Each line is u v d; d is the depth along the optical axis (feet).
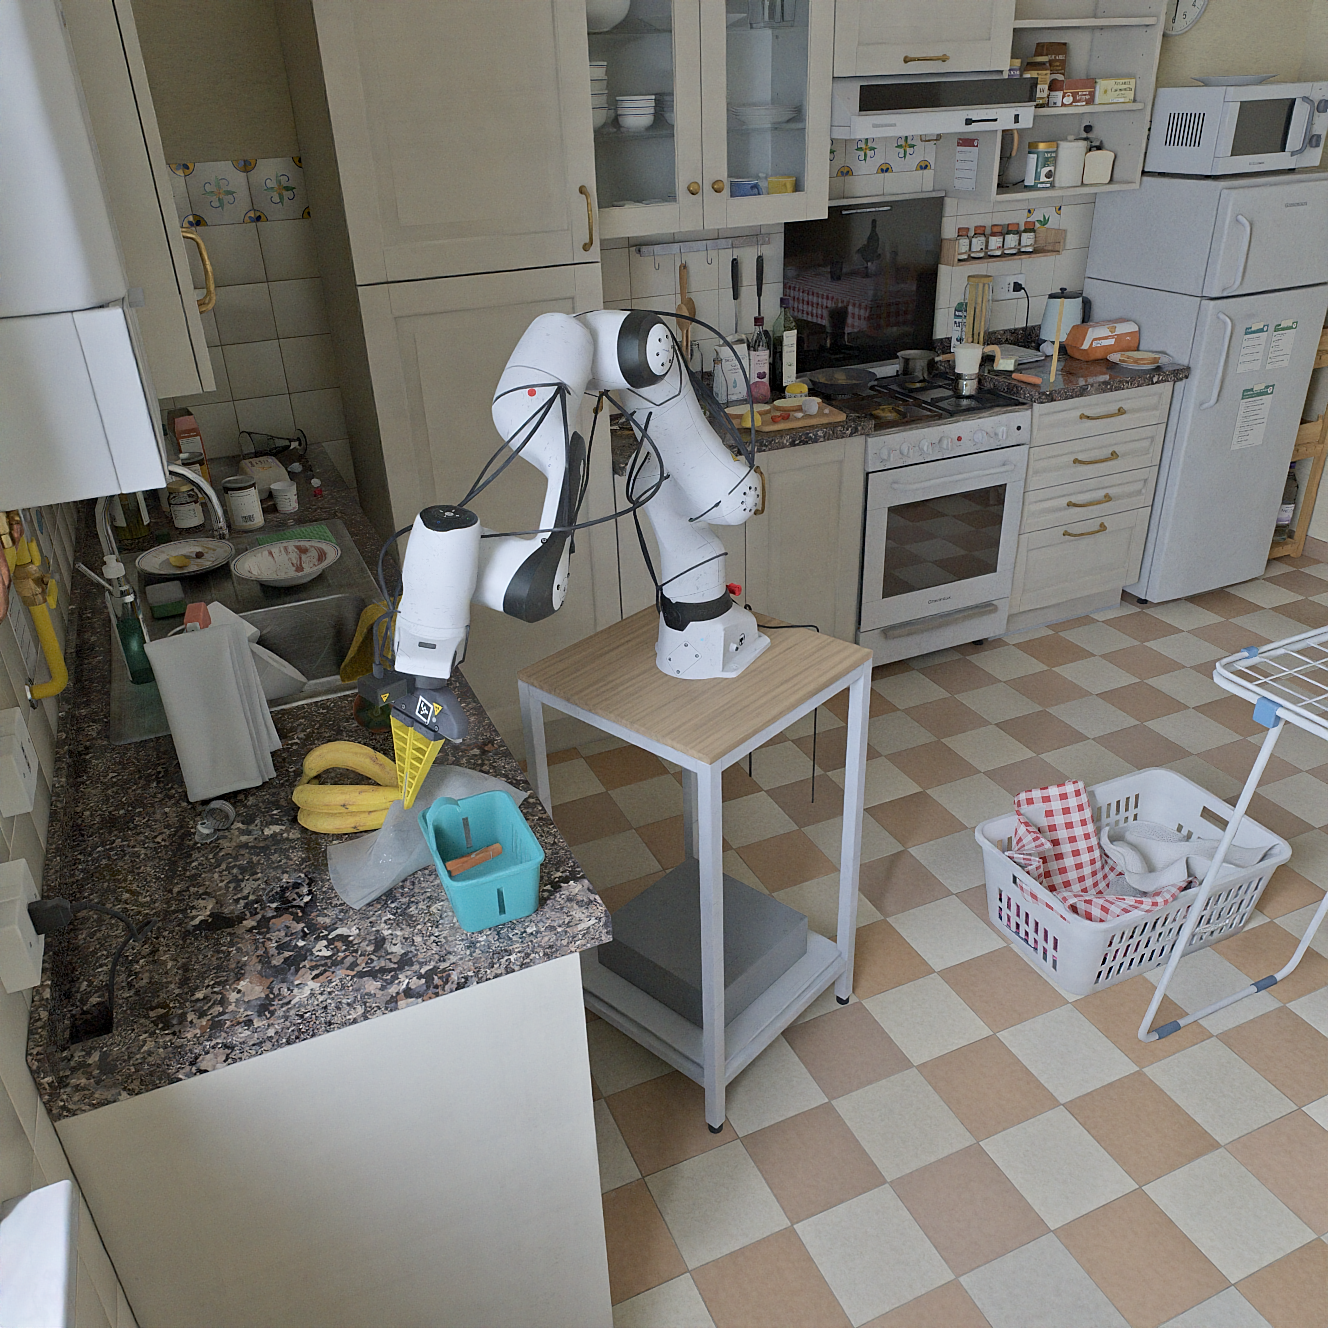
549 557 4.439
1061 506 12.051
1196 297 11.667
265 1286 4.418
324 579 7.502
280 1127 4.112
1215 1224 6.244
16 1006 3.625
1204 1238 6.173
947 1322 5.811
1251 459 12.705
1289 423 12.730
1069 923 7.510
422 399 8.762
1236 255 11.348
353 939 4.266
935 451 10.948
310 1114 4.144
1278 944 8.199
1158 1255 6.095
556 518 4.530
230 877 4.635
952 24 10.113
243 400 10.010
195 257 9.383
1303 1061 7.235
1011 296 12.819
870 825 9.687
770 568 10.842
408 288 8.366
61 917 3.701
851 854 7.189
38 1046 3.621
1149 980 7.932
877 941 8.386
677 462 5.663
